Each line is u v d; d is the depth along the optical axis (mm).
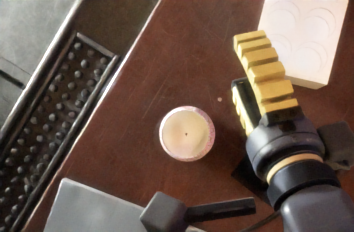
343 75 707
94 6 777
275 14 714
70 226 734
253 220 717
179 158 686
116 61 757
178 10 736
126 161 740
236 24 726
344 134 344
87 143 748
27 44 1045
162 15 739
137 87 741
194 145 694
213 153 726
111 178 743
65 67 766
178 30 736
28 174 777
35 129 778
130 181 739
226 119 725
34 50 1043
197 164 728
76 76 764
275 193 321
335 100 707
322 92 710
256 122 393
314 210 300
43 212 754
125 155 741
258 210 717
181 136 698
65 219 735
